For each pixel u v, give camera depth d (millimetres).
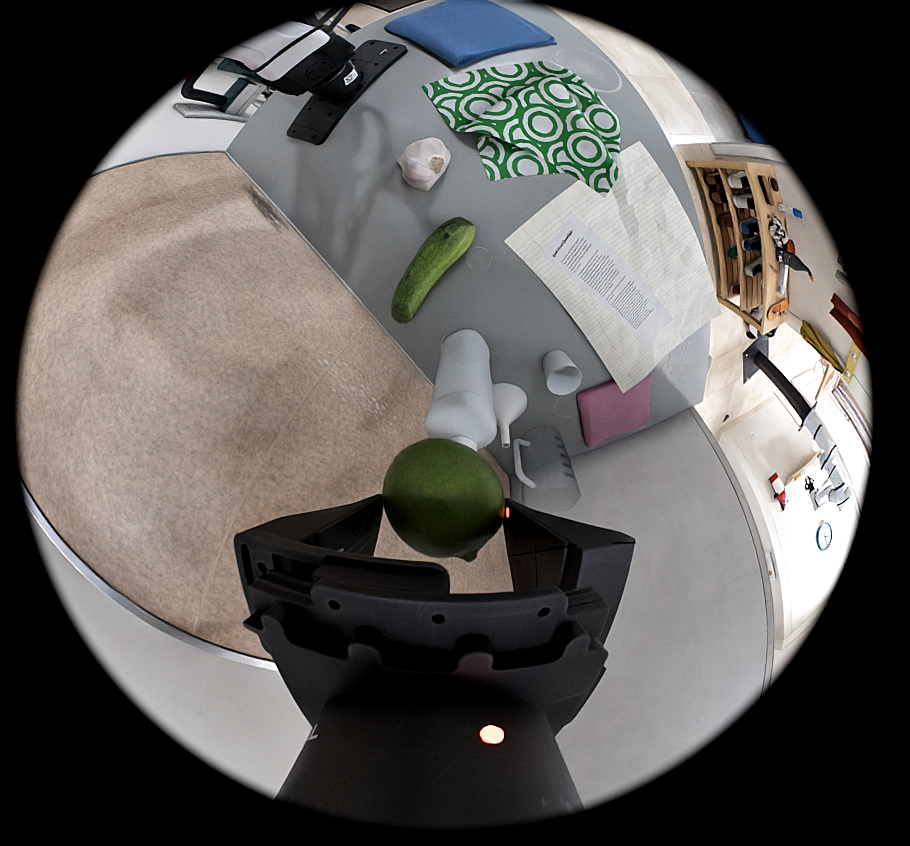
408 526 103
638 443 471
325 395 228
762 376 964
